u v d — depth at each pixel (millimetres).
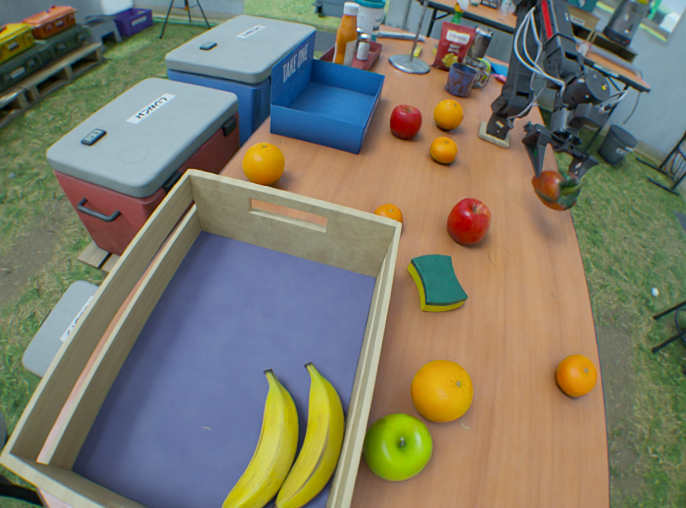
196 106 901
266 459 329
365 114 846
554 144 599
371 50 1121
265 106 1156
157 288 447
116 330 372
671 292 1734
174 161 771
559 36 588
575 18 2048
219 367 414
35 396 252
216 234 539
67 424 297
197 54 1058
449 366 397
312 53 845
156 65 2417
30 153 1638
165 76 2295
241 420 380
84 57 2355
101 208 804
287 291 497
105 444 331
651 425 1196
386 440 339
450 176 744
